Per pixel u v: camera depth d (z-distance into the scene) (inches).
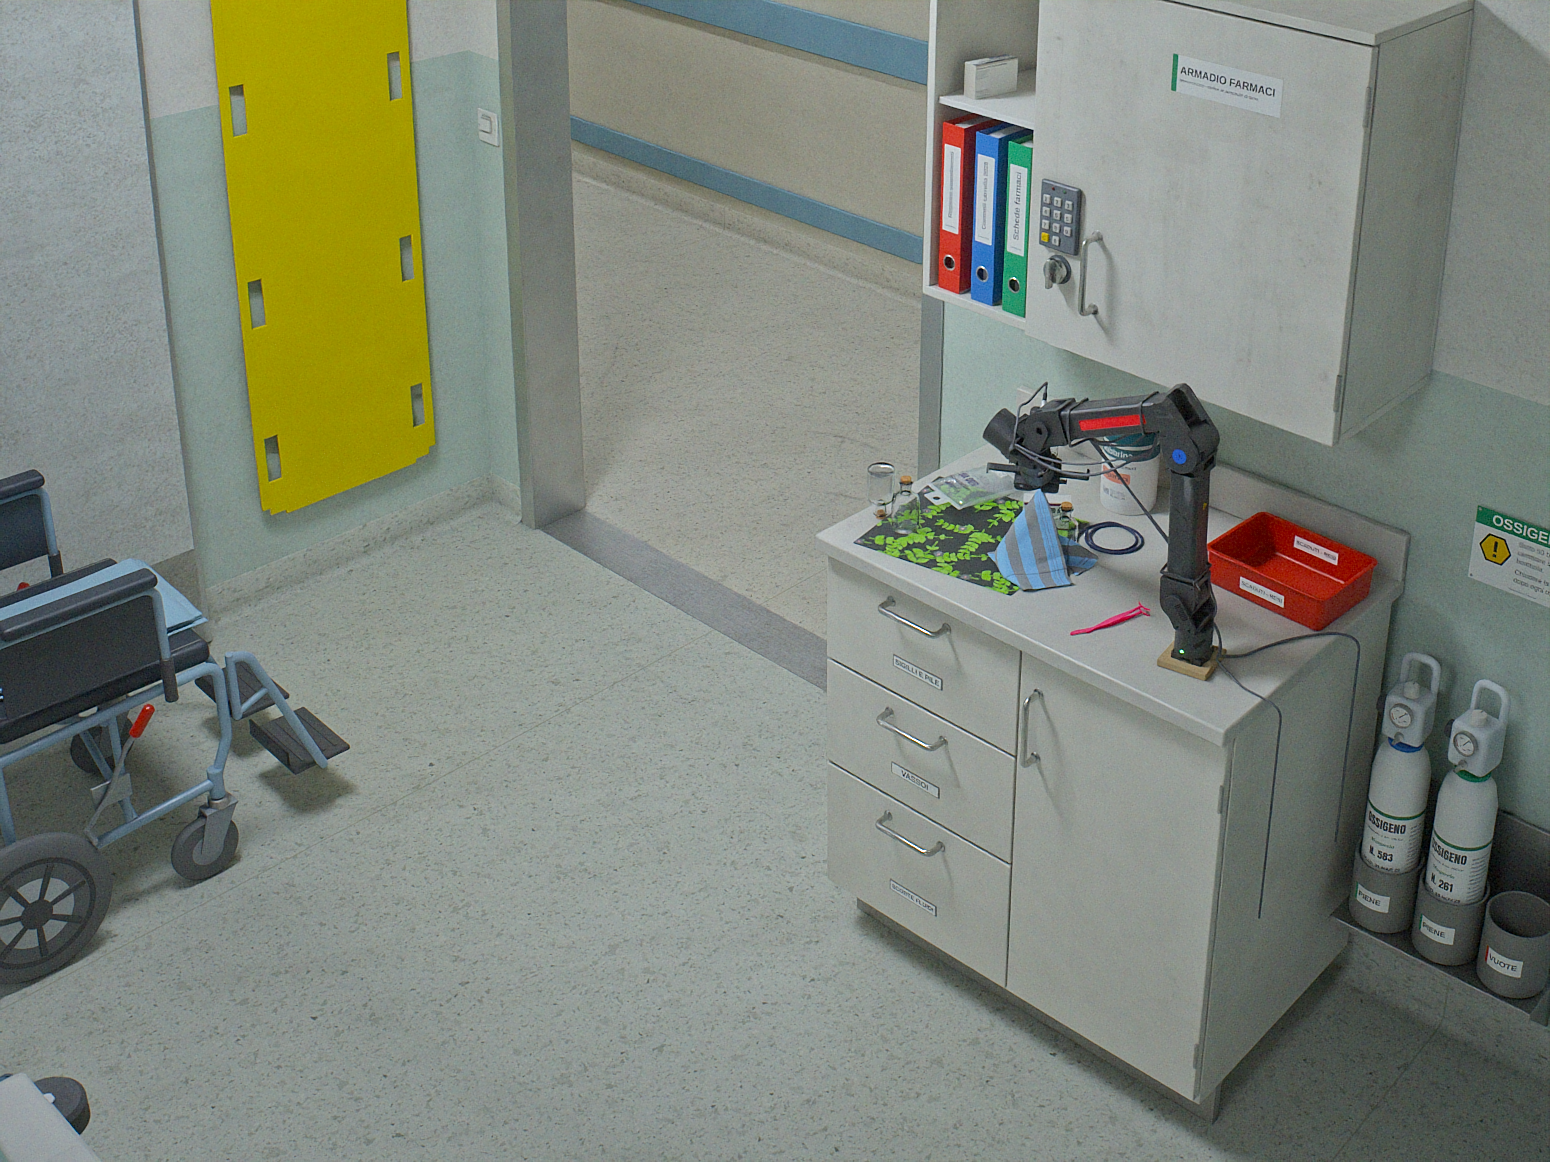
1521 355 116.52
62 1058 118.41
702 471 205.65
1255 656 115.33
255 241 164.64
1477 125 115.20
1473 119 115.28
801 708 164.46
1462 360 119.24
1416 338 117.49
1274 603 119.95
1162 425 109.43
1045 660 115.44
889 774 128.95
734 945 135.14
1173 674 113.01
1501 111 113.99
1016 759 120.77
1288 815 118.65
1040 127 119.88
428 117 178.85
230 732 136.26
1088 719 115.60
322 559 178.97
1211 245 113.37
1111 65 115.29
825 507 199.59
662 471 205.08
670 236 273.69
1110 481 131.50
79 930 126.73
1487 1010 128.30
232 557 170.65
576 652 170.49
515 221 181.36
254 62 160.98
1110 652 114.99
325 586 178.00
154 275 155.38
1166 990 116.46
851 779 131.74
